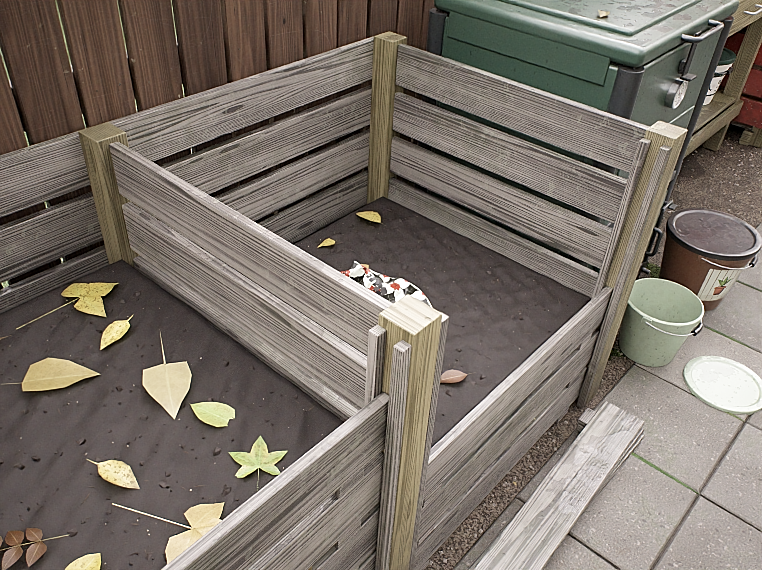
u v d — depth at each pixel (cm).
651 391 218.1
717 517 183.3
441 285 194.3
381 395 112.0
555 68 186.2
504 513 180.7
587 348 193.0
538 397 177.3
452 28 202.1
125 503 110.9
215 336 142.6
